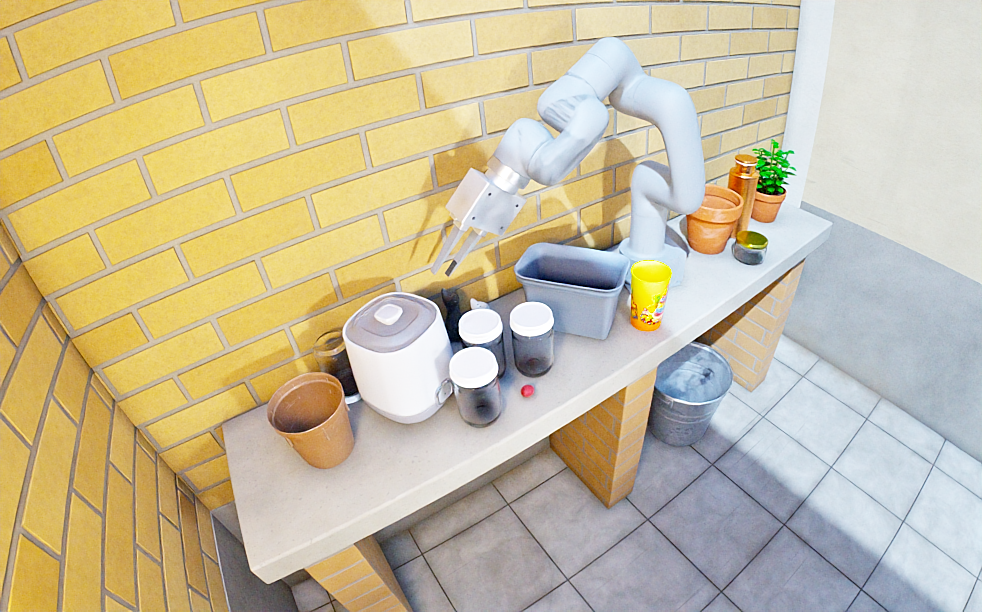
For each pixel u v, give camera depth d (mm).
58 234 515
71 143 480
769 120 1397
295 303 799
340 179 748
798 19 1255
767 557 1094
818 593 975
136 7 457
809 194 1497
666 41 993
